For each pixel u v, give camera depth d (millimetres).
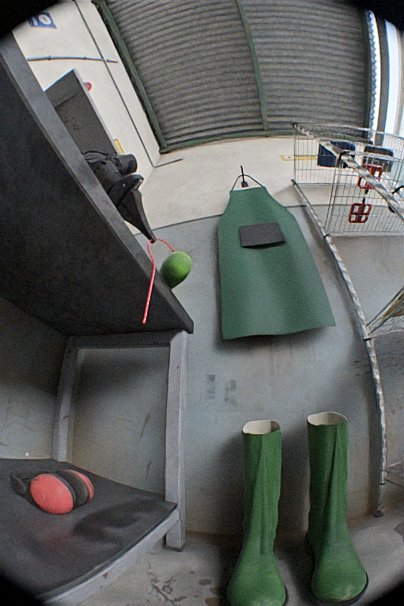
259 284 627
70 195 185
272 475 285
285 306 577
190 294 735
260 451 311
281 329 549
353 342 505
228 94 1169
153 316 476
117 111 914
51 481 184
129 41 588
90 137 600
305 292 561
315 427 326
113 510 237
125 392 608
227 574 153
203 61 856
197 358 612
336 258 619
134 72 895
